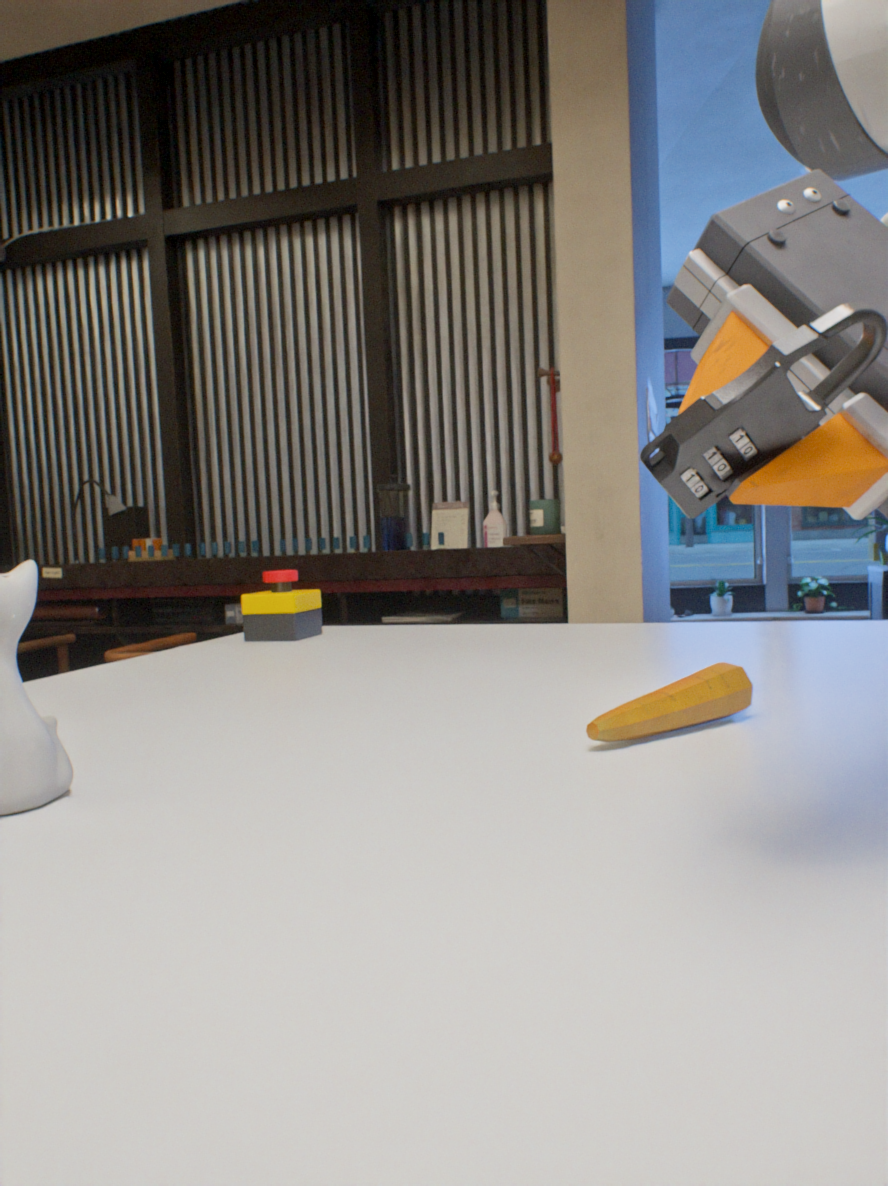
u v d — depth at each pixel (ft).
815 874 0.900
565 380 5.410
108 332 10.785
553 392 5.970
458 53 9.242
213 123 10.121
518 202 9.153
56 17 8.409
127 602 9.471
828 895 0.849
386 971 0.739
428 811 1.162
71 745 1.651
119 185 10.564
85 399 10.913
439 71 9.276
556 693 1.955
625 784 1.243
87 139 10.587
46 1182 0.510
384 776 1.341
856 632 2.749
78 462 11.023
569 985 0.703
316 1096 0.578
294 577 3.281
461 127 9.299
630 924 0.806
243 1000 0.703
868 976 0.697
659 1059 0.601
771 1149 0.510
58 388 11.065
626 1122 0.539
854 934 0.768
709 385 0.863
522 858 0.980
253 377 10.253
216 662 2.720
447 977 0.725
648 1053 0.608
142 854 1.048
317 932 0.819
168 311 10.197
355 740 1.588
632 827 1.065
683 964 0.729
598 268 5.295
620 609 5.432
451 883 0.919
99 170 10.575
